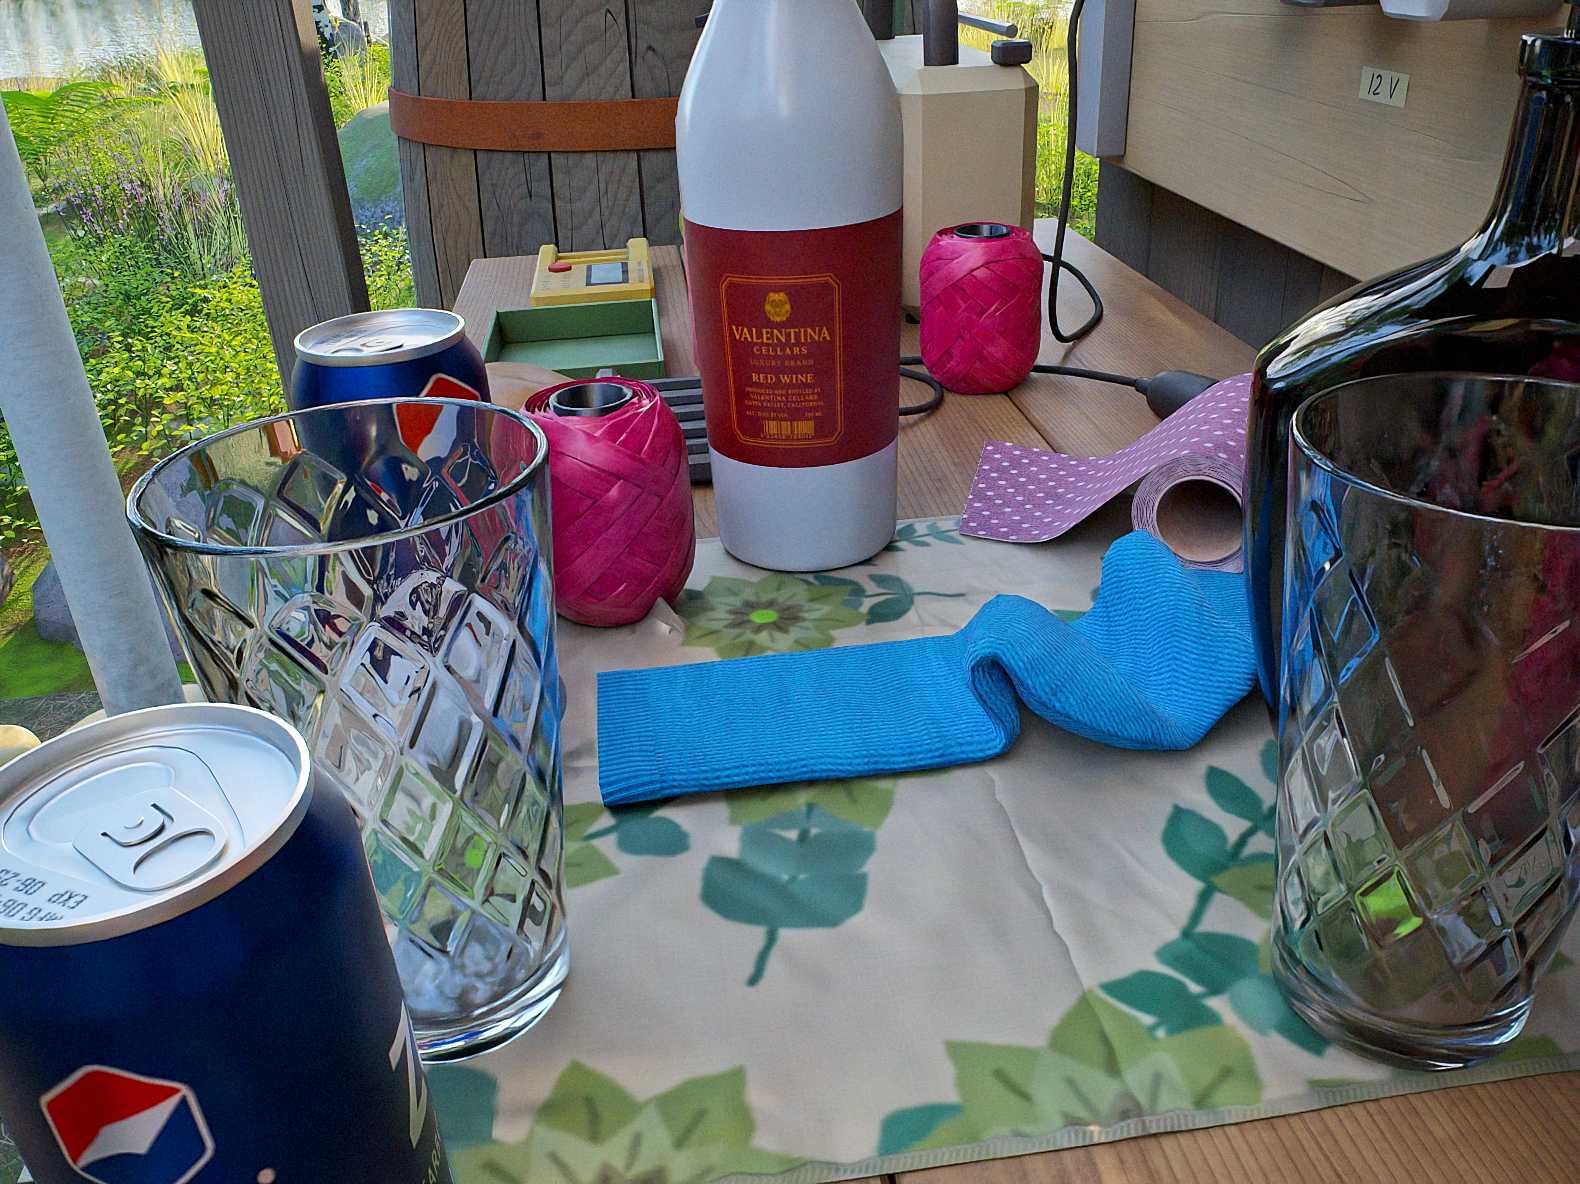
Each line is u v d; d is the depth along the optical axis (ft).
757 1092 0.944
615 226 3.709
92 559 5.346
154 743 0.677
